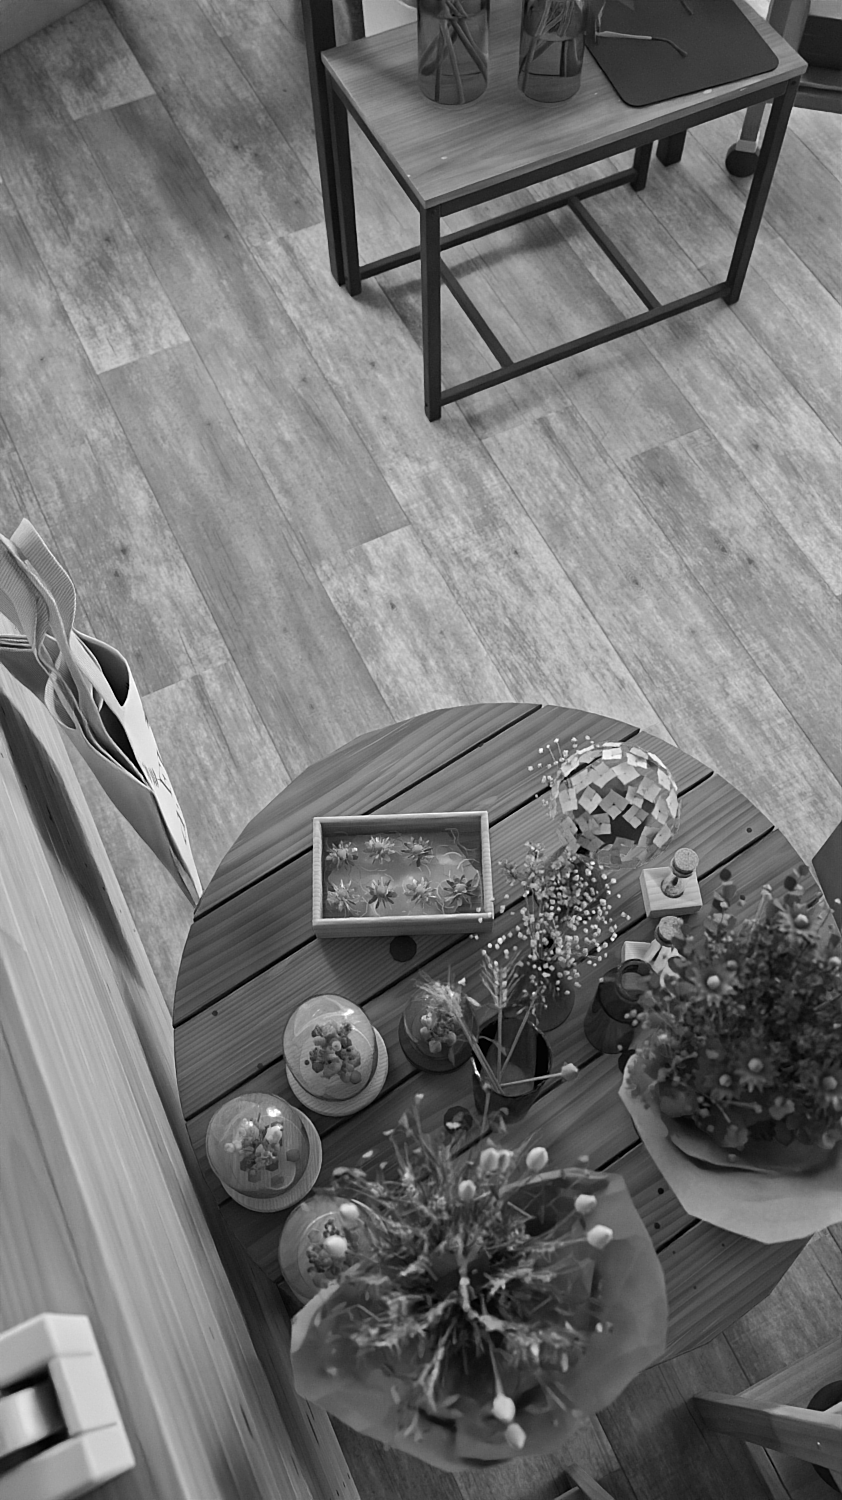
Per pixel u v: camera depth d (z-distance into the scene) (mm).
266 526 2185
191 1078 1316
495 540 2161
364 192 2557
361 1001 1349
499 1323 818
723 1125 881
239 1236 1245
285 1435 1162
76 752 1995
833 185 2535
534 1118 1289
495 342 2300
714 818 1435
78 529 2192
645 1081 1030
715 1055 852
